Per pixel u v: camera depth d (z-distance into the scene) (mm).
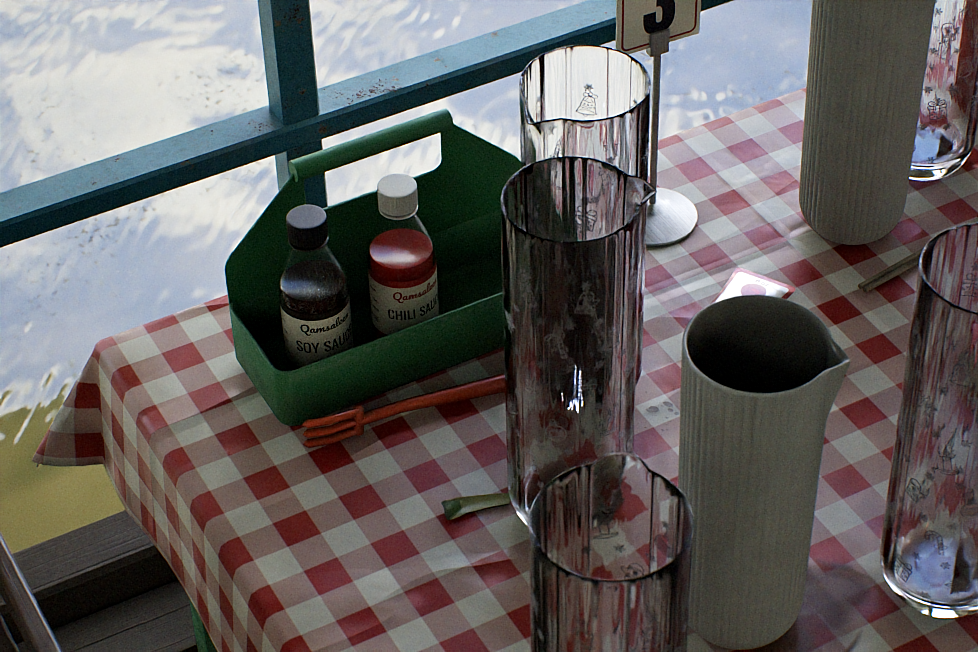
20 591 1441
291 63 2156
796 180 1785
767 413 1259
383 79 2255
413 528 1509
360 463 1556
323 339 1569
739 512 1316
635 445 1563
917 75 1615
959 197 1765
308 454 1564
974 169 1792
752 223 1745
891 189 1674
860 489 1527
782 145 1820
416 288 1584
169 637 2406
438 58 2280
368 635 1439
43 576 2410
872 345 1636
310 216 1525
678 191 1778
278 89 2175
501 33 2312
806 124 1669
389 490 1536
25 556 2433
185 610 2434
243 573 1482
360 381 1585
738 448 1281
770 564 1349
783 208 1758
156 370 1633
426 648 1430
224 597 1521
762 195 1771
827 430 1571
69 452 1723
